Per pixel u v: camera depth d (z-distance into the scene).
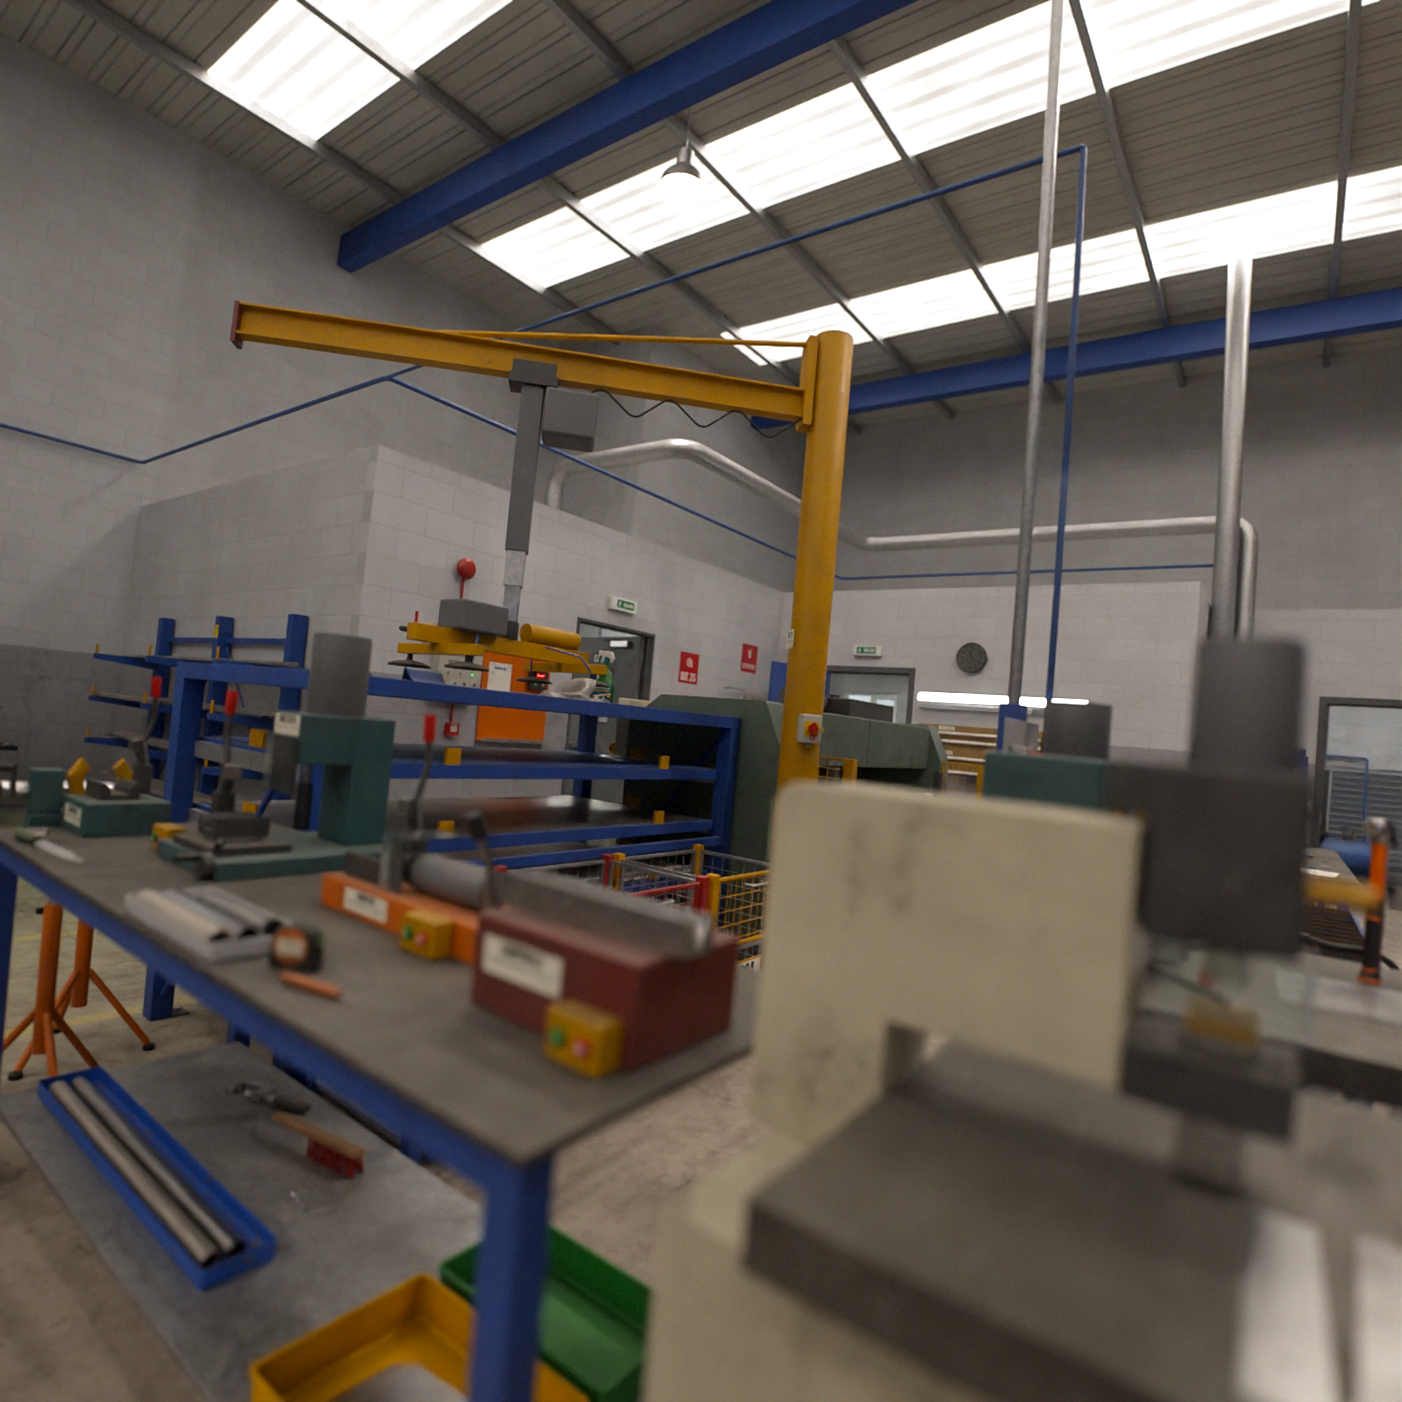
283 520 5.771
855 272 9.070
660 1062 0.981
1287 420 9.971
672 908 1.051
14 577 6.785
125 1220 1.532
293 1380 1.185
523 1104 0.842
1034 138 6.772
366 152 7.710
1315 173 6.777
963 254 8.305
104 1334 1.506
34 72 6.625
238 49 6.481
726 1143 2.498
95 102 7.000
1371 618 7.098
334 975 1.175
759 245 8.727
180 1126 1.890
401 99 6.971
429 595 5.454
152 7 6.114
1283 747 0.696
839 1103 0.875
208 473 8.000
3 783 2.190
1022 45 5.833
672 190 6.443
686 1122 2.610
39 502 6.896
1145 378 10.871
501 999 1.076
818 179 7.547
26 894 4.427
